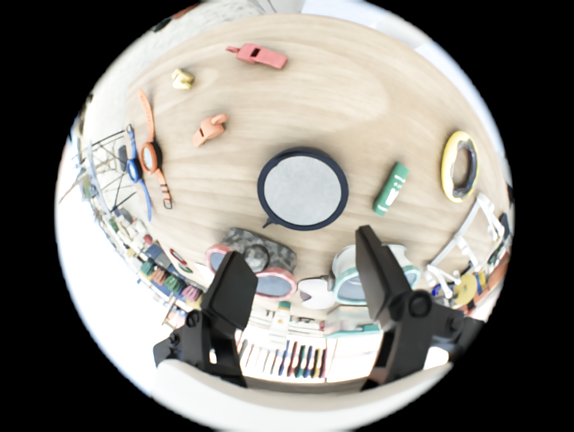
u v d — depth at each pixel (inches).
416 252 7.16
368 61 2.53
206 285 18.48
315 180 5.52
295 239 8.45
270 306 16.96
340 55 2.73
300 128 5.03
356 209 6.53
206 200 8.17
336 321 49.35
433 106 2.46
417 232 6.32
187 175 7.37
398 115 3.59
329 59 2.98
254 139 5.62
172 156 6.76
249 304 2.76
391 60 2.03
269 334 11.51
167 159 6.94
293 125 5.01
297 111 4.64
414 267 5.46
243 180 6.89
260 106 4.72
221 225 9.16
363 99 3.72
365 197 6.07
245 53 2.69
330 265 9.28
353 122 4.40
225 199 7.81
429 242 6.44
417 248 6.95
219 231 9.58
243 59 3.04
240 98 4.57
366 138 4.62
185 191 8.15
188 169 7.11
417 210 5.61
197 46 2.47
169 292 96.87
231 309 2.17
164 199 8.74
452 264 6.92
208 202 8.23
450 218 5.00
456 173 3.55
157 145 6.16
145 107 4.34
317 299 12.36
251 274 3.27
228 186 7.26
